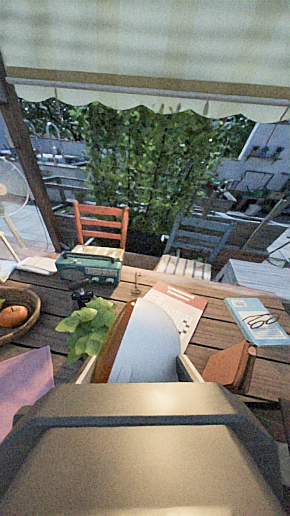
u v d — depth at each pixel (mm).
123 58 759
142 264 1616
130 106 875
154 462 58
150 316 175
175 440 65
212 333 536
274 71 704
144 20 680
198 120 917
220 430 69
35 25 733
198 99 802
